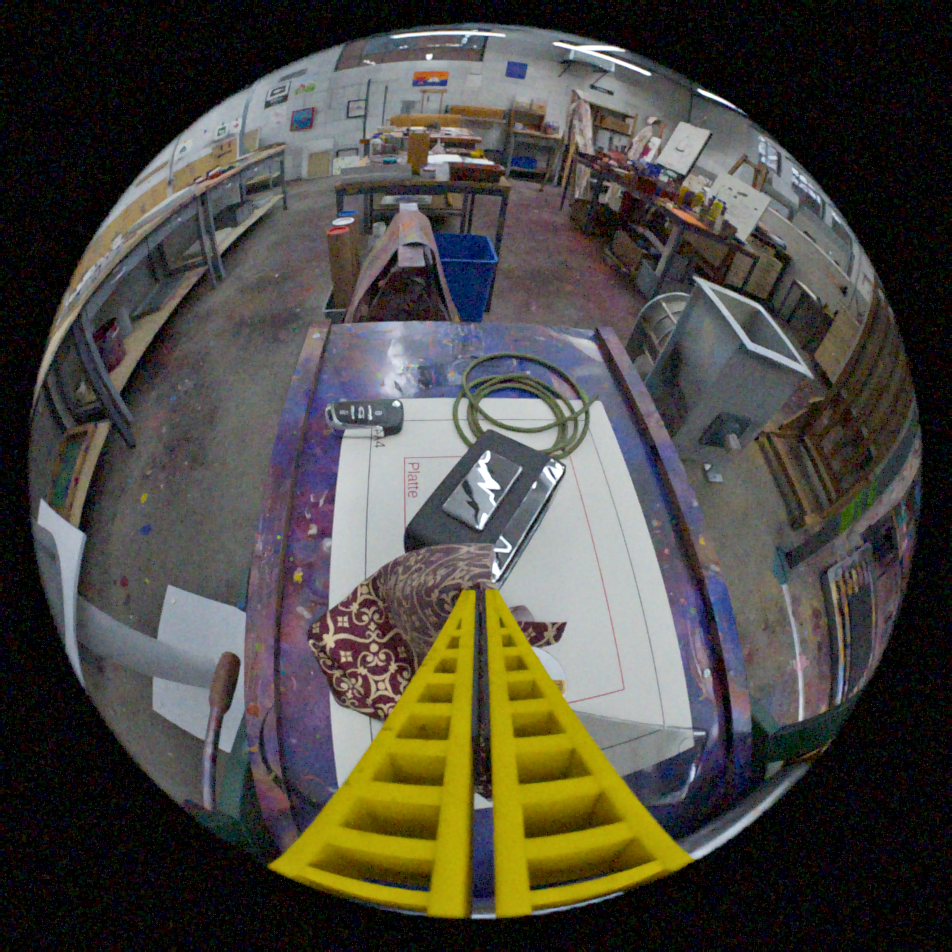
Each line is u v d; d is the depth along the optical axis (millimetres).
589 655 248
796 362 950
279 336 1698
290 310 1837
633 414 394
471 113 3433
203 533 1086
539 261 2461
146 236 1001
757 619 1114
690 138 2094
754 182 1719
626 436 374
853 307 1842
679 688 233
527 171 4481
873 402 942
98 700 488
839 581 1174
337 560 269
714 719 215
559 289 2231
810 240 2127
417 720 50
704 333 1139
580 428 371
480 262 1303
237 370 1539
